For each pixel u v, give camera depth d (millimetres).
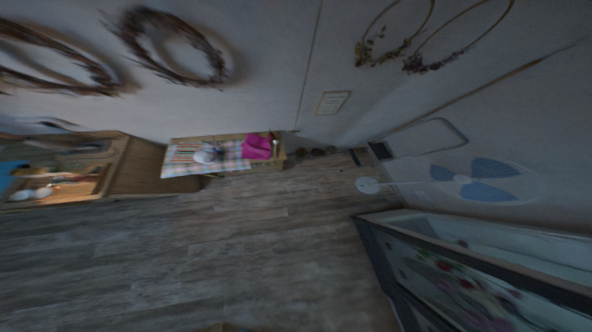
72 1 314
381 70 619
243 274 1208
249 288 1164
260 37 432
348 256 1307
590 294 344
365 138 1580
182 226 1375
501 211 873
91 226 1342
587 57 567
